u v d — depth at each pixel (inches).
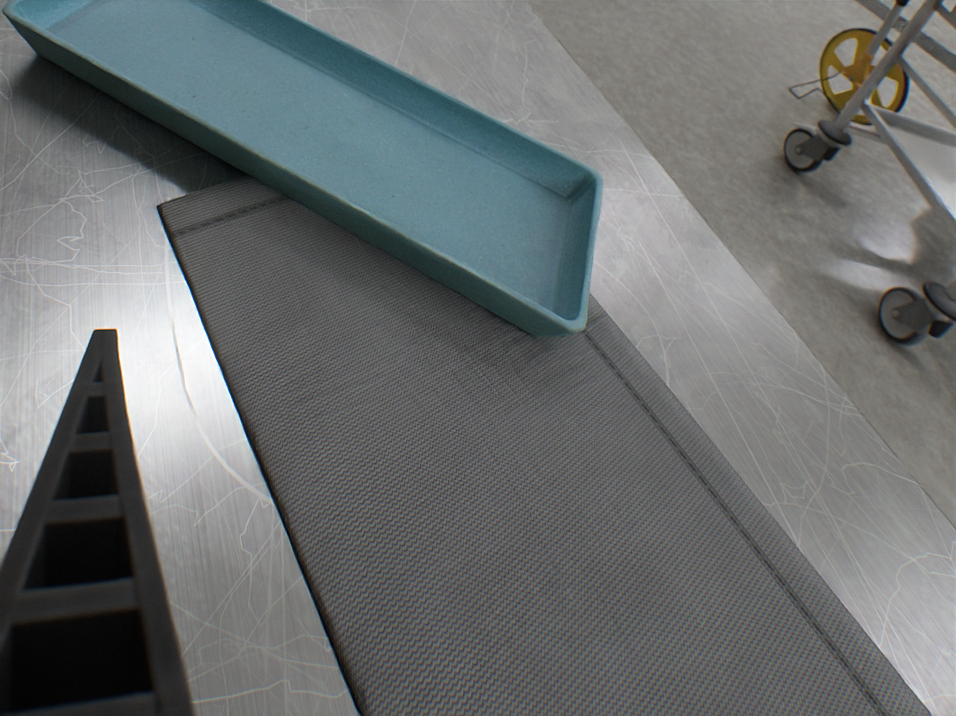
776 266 68.79
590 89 15.81
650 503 8.54
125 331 8.44
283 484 7.57
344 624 6.76
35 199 9.50
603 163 13.79
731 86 95.68
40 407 7.54
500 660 6.86
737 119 89.11
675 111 86.23
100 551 2.97
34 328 8.16
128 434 3.48
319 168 11.07
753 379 10.65
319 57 13.06
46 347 8.04
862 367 61.49
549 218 11.64
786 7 125.63
